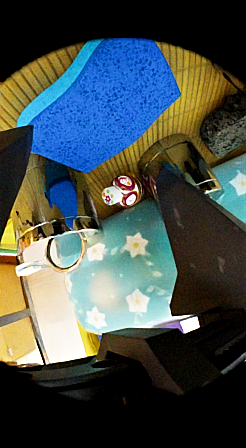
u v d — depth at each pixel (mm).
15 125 105
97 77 75
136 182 198
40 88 90
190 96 135
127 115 104
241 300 55
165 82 89
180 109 147
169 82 90
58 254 160
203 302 69
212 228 66
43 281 2066
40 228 113
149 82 87
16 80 78
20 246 116
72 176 142
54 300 1973
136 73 79
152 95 96
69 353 1773
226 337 51
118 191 190
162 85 91
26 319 1740
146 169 192
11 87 81
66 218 120
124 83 83
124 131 117
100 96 86
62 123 93
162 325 63
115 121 106
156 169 179
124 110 100
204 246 69
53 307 1954
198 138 200
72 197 131
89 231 129
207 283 68
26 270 308
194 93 133
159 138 177
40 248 124
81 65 73
